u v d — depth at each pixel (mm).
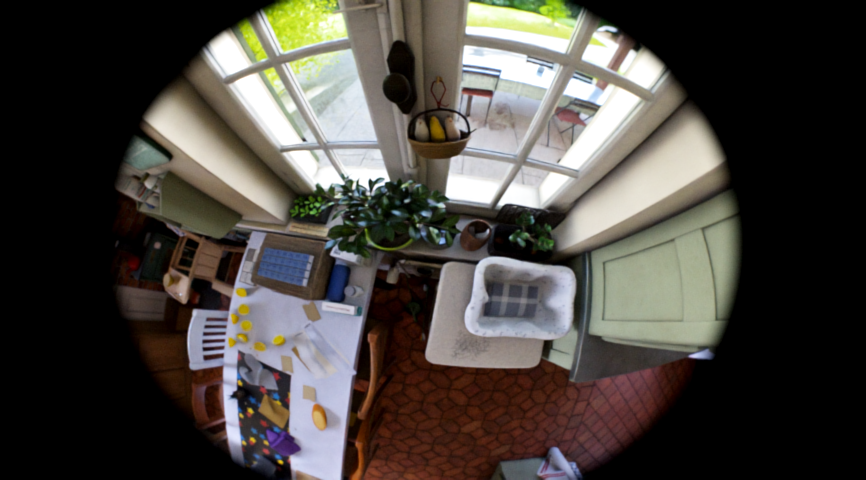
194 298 1369
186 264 1258
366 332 986
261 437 456
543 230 592
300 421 526
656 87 131
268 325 690
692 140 134
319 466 420
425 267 907
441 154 363
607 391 1053
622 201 344
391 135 421
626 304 346
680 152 167
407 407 1155
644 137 232
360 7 112
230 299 1452
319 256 672
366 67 239
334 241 550
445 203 735
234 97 264
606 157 330
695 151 135
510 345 608
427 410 1142
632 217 314
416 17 137
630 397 972
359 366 894
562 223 631
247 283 755
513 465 804
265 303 725
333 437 504
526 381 1197
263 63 198
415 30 159
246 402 532
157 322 1006
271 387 579
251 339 661
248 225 812
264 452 413
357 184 503
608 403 997
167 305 1188
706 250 157
